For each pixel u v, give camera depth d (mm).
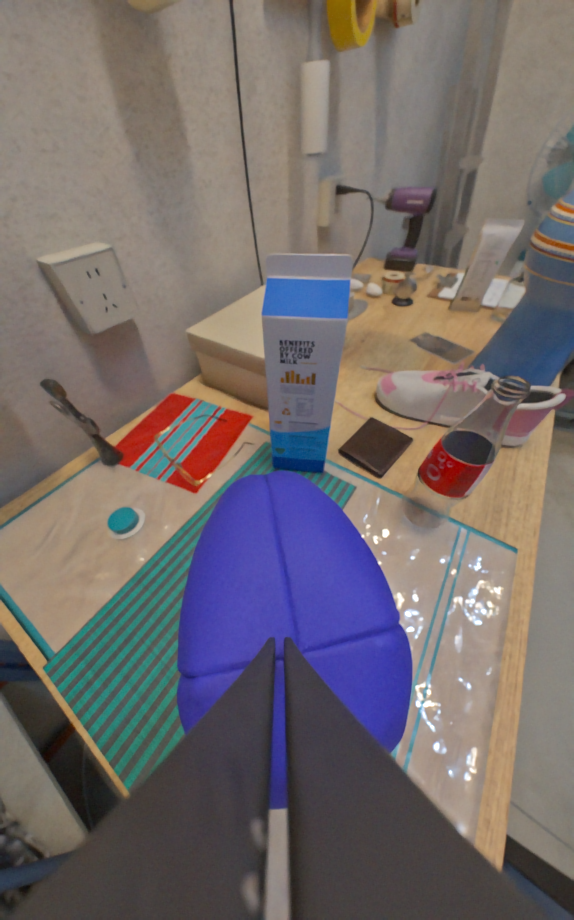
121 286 397
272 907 196
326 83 485
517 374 463
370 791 52
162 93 373
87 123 328
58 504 404
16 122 287
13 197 306
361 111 712
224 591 156
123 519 365
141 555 352
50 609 317
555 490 1318
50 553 358
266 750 64
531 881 473
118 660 284
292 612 151
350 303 583
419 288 862
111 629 301
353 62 622
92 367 441
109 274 379
